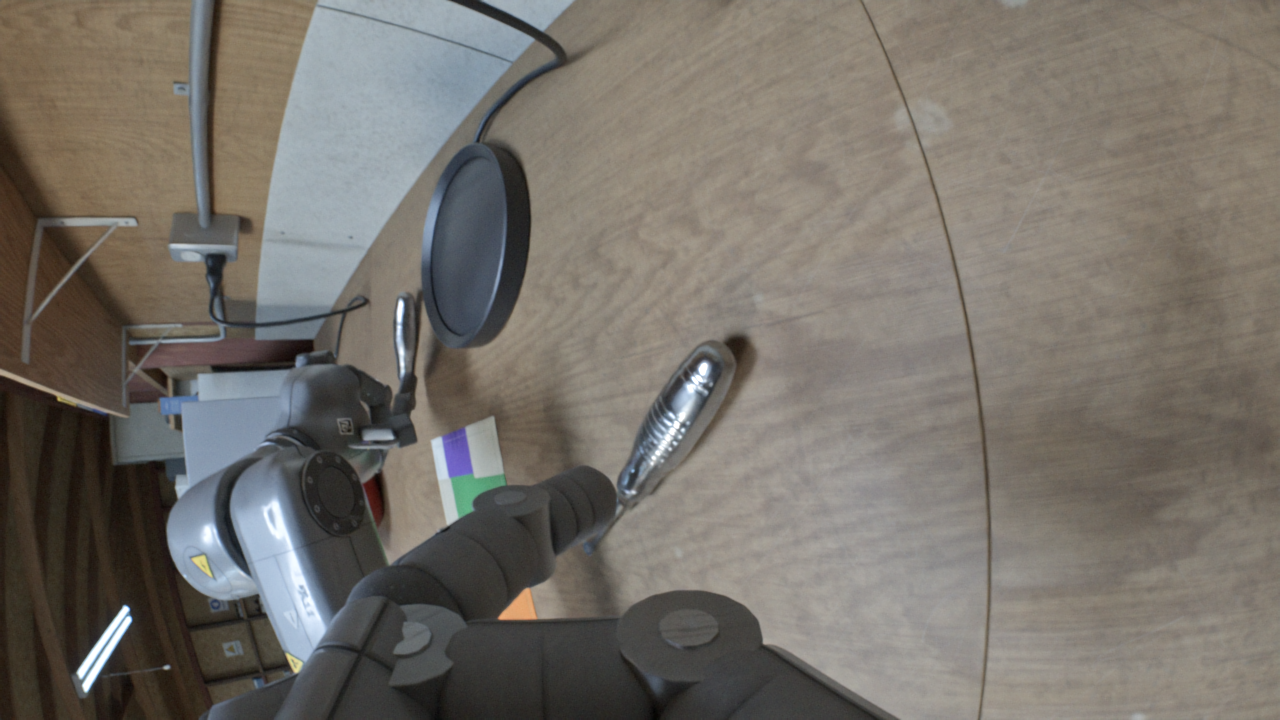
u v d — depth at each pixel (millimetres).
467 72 371
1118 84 99
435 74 362
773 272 211
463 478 449
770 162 208
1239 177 70
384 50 313
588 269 302
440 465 491
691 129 239
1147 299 103
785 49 196
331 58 300
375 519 658
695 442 231
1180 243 92
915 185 163
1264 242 67
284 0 233
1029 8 116
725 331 231
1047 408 132
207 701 2837
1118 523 110
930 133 155
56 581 1306
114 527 2350
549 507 109
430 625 61
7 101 136
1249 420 74
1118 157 105
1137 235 104
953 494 157
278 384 1227
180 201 415
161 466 3166
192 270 601
